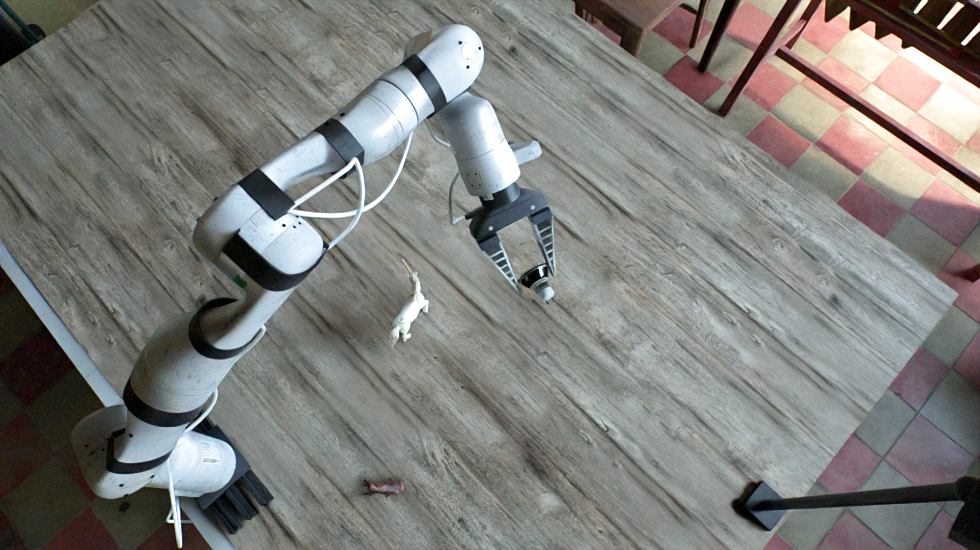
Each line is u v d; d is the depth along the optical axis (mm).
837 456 1864
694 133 1357
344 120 648
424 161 1339
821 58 2423
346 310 1214
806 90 2367
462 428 1126
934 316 1194
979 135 2283
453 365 1170
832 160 2249
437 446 1115
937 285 1218
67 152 1359
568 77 1418
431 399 1147
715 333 1187
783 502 979
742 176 1315
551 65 1431
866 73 2394
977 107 2329
